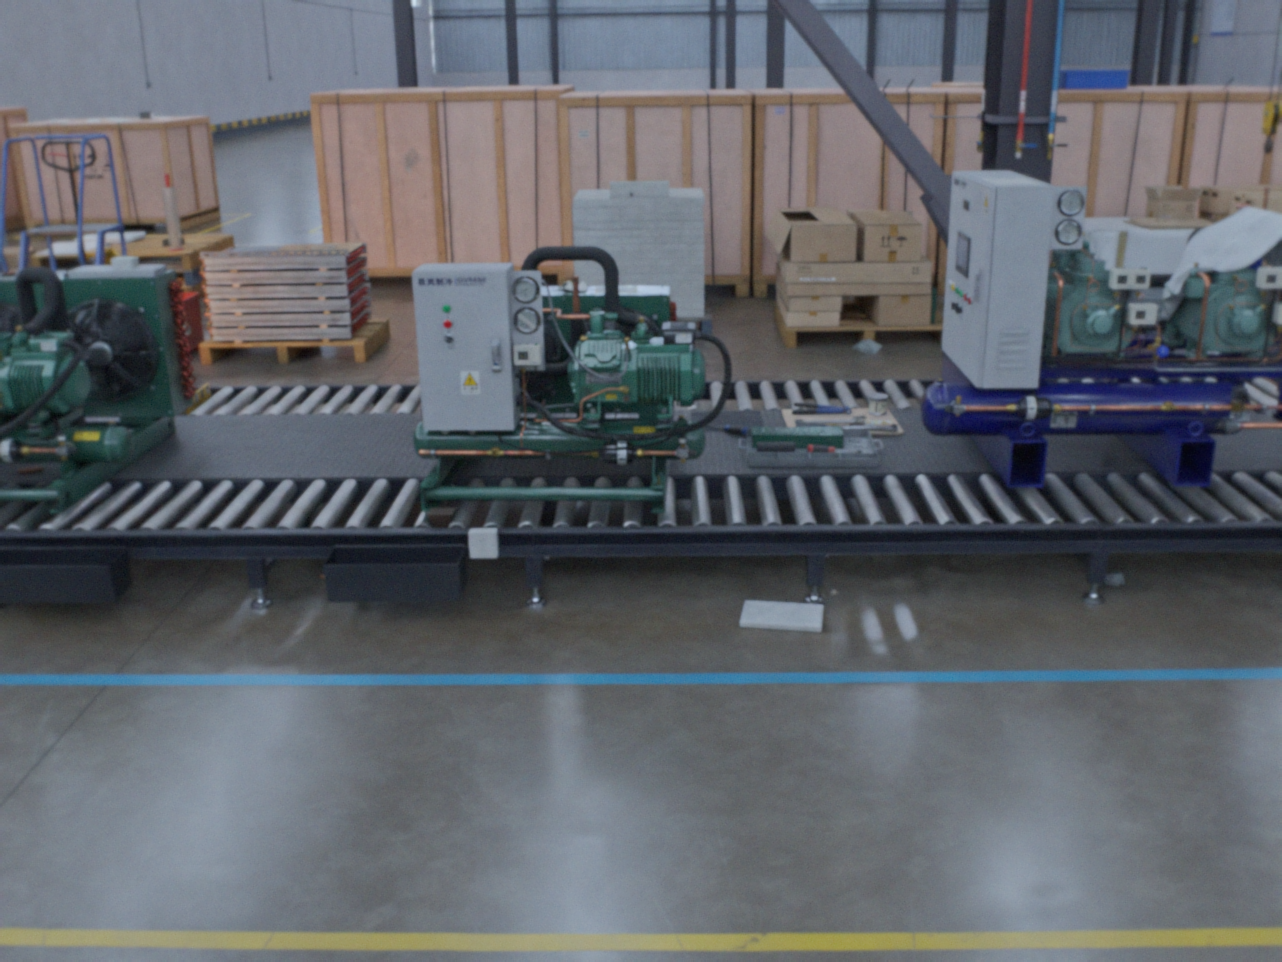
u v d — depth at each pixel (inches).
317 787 118.49
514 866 106.48
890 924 98.53
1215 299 165.18
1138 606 154.30
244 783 119.25
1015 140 290.32
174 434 195.35
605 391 158.39
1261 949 94.62
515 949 96.41
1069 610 153.56
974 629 148.96
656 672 139.87
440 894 102.98
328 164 366.36
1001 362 166.02
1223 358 166.73
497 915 100.34
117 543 156.75
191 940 97.67
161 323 182.41
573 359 158.51
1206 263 168.72
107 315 179.70
